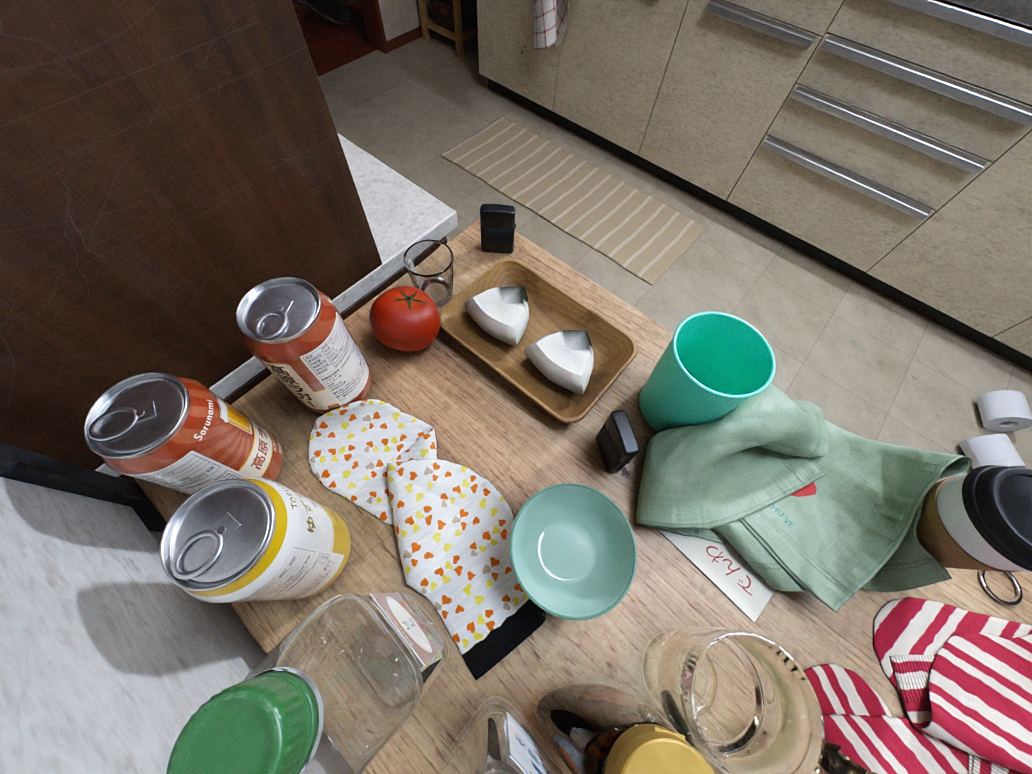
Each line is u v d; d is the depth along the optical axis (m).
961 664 0.289
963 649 0.295
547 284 0.424
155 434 0.232
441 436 0.362
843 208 1.461
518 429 0.368
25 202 0.216
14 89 0.191
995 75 1.051
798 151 1.428
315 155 0.321
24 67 0.190
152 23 0.212
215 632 0.278
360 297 0.458
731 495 0.333
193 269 0.302
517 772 0.260
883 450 0.332
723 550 0.326
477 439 0.362
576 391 0.369
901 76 1.136
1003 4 0.958
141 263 0.274
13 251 0.224
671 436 0.328
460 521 0.326
